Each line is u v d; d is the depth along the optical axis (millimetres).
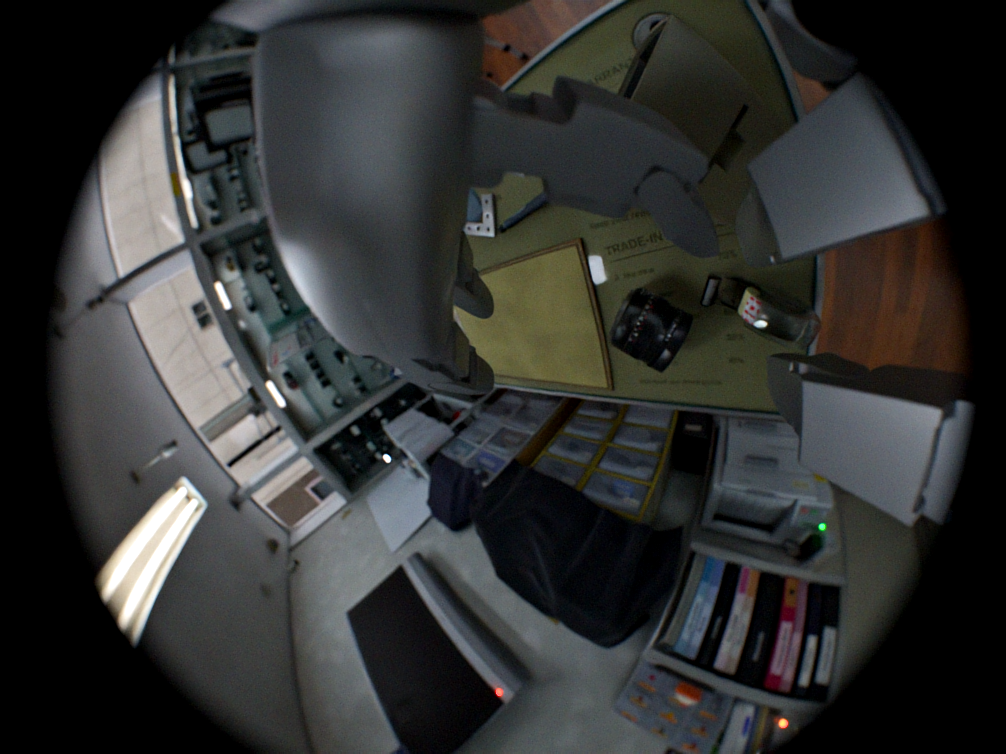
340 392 2023
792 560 434
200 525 666
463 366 107
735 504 623
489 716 353
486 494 1047
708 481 934
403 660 563
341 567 1159
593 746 231
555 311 314
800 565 370
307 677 473
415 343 60
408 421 1799
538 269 295
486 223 303
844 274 383
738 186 86
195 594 362
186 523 613
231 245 1189
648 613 580
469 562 1057
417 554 1099
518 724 347
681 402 268
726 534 682
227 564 676
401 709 374
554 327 330
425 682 478
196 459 935
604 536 642
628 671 425
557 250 264
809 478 430
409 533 1318
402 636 664
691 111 65
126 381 500
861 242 292
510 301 359
